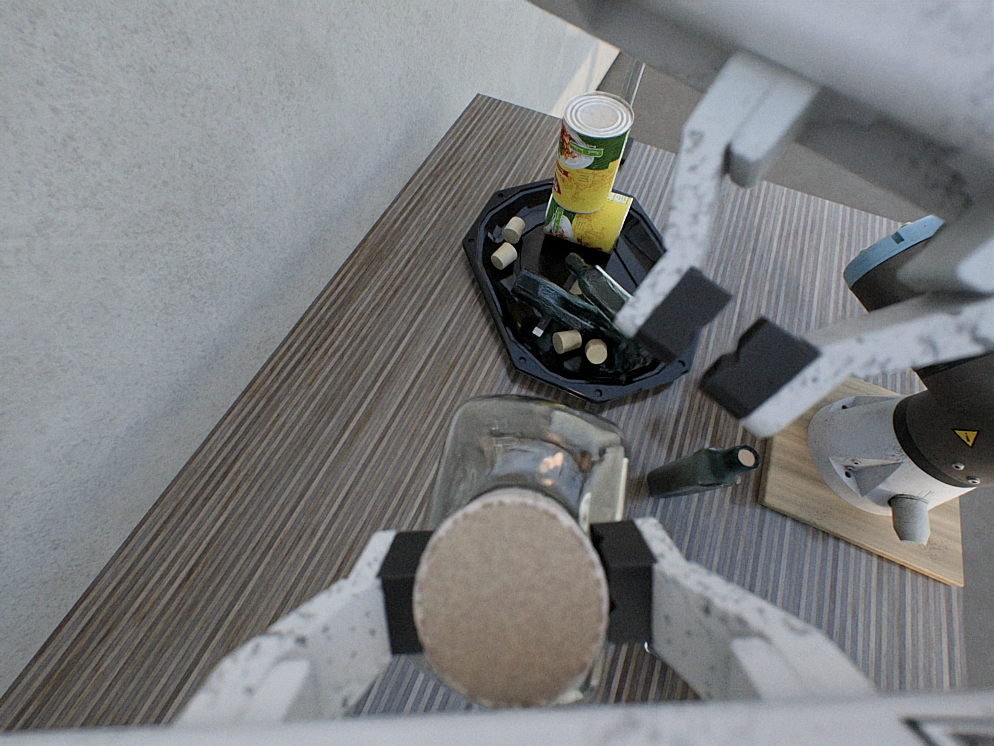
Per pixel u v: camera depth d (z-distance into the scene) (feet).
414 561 0.244
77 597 1.504
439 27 2.096
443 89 2.362
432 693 1.108
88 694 1.085
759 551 1.290
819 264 1.812
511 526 0.212
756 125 0.193
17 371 1.065
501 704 0.192
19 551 1.251
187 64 1.135
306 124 1.584
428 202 1.903
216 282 1.502
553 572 0.205
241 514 1.290
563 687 0.192
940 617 1.225
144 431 1.479
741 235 1.873
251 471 1.348
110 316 1.217
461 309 1.650
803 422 1.436
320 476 1.348
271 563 1.233
